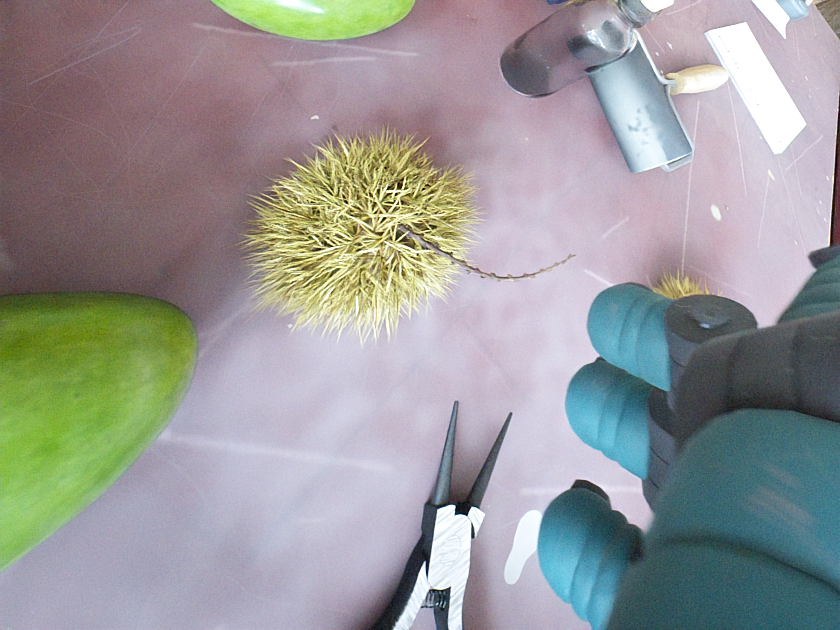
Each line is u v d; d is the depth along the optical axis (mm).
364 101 181
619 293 78
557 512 75
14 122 116
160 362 90
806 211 410
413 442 140
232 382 120
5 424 72
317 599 112
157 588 98
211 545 105
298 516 117
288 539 114
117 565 96
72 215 115
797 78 584
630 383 81
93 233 116
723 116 389
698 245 281
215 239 131
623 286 80
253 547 109
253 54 162
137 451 86
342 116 172
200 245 129
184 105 141
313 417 127
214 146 142
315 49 178
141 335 90
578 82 278
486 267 182
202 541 105
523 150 223
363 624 115
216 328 123
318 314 130
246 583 106
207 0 160
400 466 135
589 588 67
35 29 127
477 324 169
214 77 150
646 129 251
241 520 110
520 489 153
